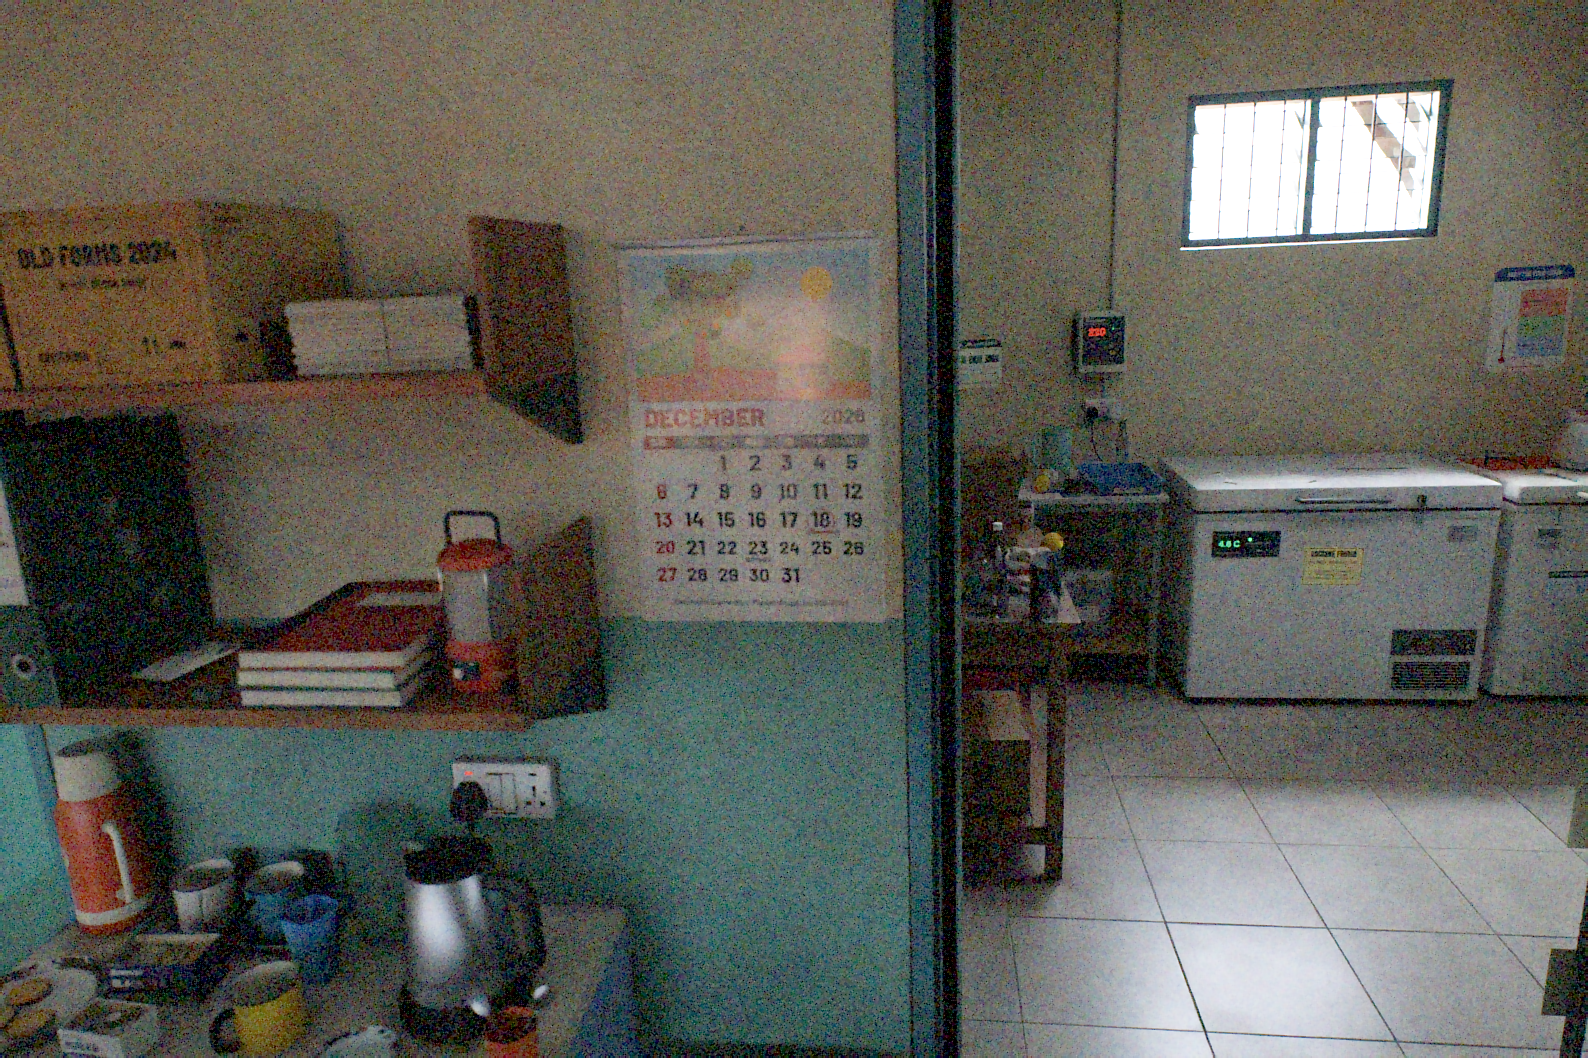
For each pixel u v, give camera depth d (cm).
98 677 129.8
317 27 128.7
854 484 134.1
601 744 148.3
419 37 127.5
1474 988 242.7
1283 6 404.7
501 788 148.7
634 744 147.6
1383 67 405.4
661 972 156.6
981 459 329.0
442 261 134.0
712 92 124.7
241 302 114.8
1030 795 307.7
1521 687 388.3
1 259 112.4
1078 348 436.8
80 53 133.3
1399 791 331.1
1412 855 296.3
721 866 150.7
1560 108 401.2
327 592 147.9
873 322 128.8
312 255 127.6
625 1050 152.8
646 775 148.6
